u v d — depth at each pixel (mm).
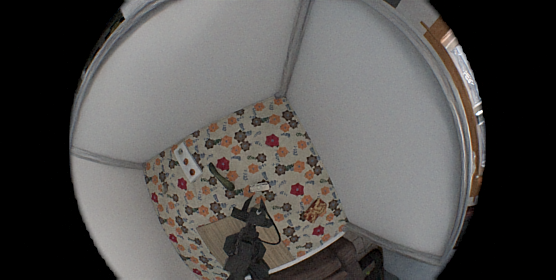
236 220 516
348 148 395
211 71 331
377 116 238
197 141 589
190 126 534
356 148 356
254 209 335
